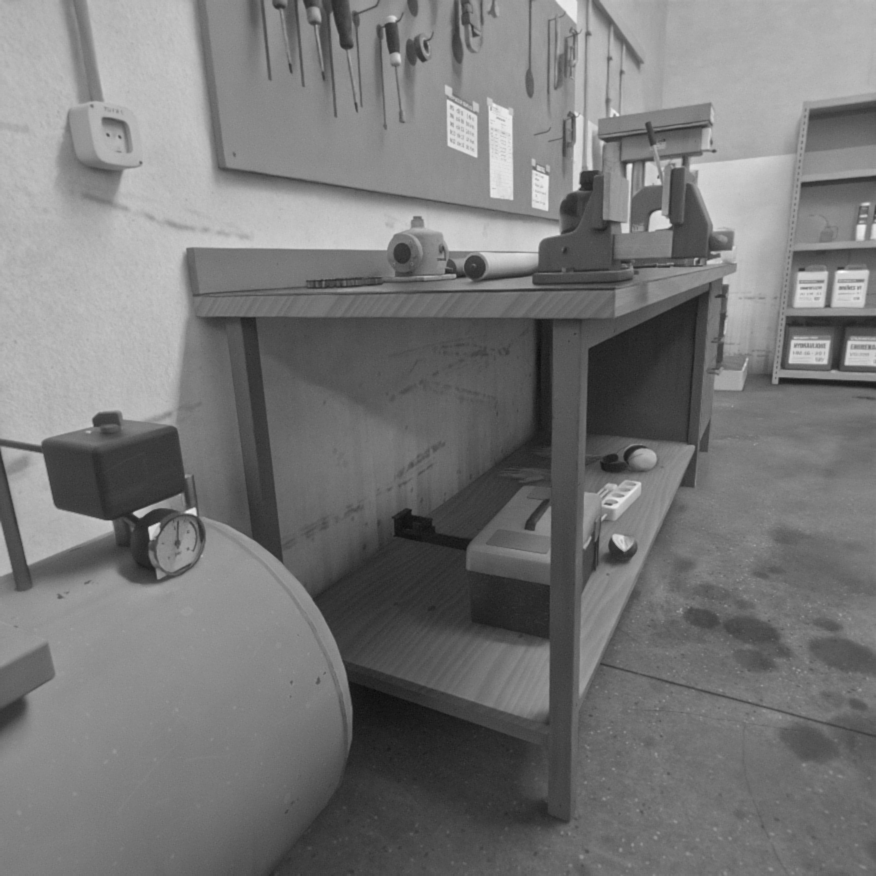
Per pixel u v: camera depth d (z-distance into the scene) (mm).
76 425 951
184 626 610
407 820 1061
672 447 2483
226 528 756
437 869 974
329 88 1358
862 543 2005
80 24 888
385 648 1237
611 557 1581
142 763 518
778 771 1135
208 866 548
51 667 482
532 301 819
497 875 961
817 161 4422
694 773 1136
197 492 1168
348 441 1578
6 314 851
